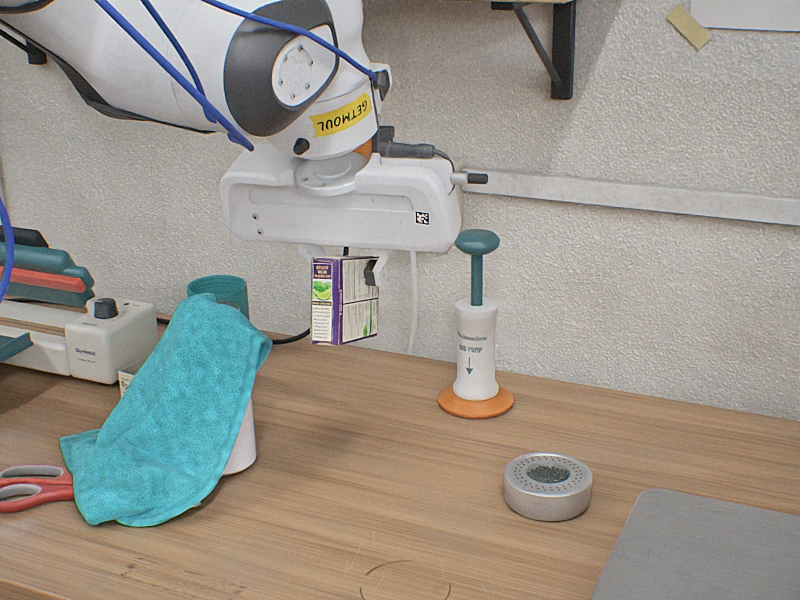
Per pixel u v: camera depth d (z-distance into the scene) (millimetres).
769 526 911
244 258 1465
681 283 1227
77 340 1271
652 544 889
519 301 1318
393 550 967
